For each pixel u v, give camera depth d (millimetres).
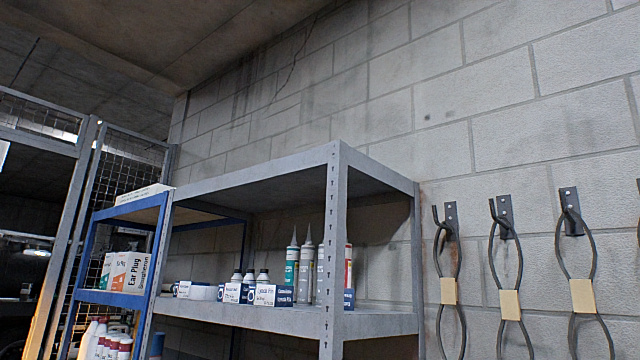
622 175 899
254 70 2214
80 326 2049
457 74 1279
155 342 1460
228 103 2323
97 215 2052
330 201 902
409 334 1052
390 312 1074
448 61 1317
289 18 2002
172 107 8124
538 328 931
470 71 1248
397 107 1416
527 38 1147
